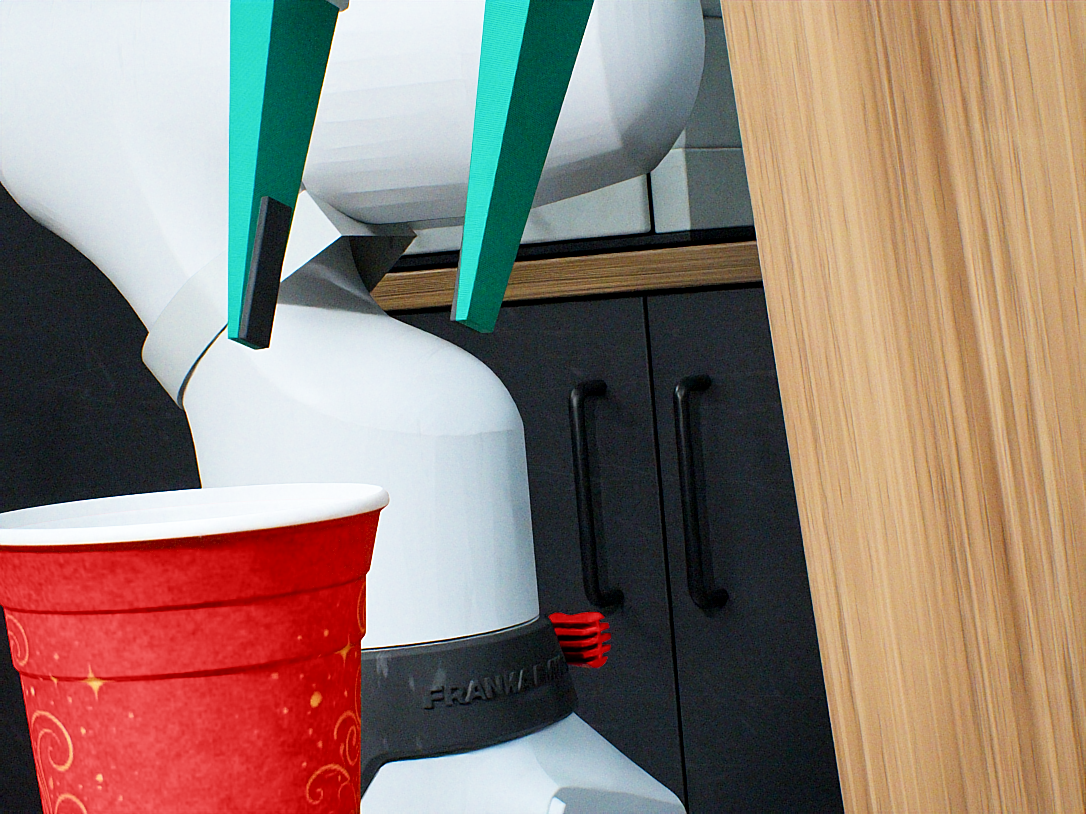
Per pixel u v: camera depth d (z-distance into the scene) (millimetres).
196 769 495
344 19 878
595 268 2072
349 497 546
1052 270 494
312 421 889
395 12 873
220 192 900
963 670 523
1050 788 518
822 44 510
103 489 2395
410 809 892
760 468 2010
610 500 2089
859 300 518
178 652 492
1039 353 499
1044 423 502
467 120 874
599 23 862
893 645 530
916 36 499
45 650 501
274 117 597
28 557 495
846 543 531
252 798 499
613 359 2076
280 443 893
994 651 518
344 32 877
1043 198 492
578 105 870
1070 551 505
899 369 516
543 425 2119
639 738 2093
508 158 552
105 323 2376
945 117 499
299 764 504
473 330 553
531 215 2144
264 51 596
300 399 890
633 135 882
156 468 2357
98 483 2398
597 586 2061
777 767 2024
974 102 495
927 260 508
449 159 885
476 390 914
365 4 876
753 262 1992
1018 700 518
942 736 529
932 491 518
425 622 894
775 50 516
